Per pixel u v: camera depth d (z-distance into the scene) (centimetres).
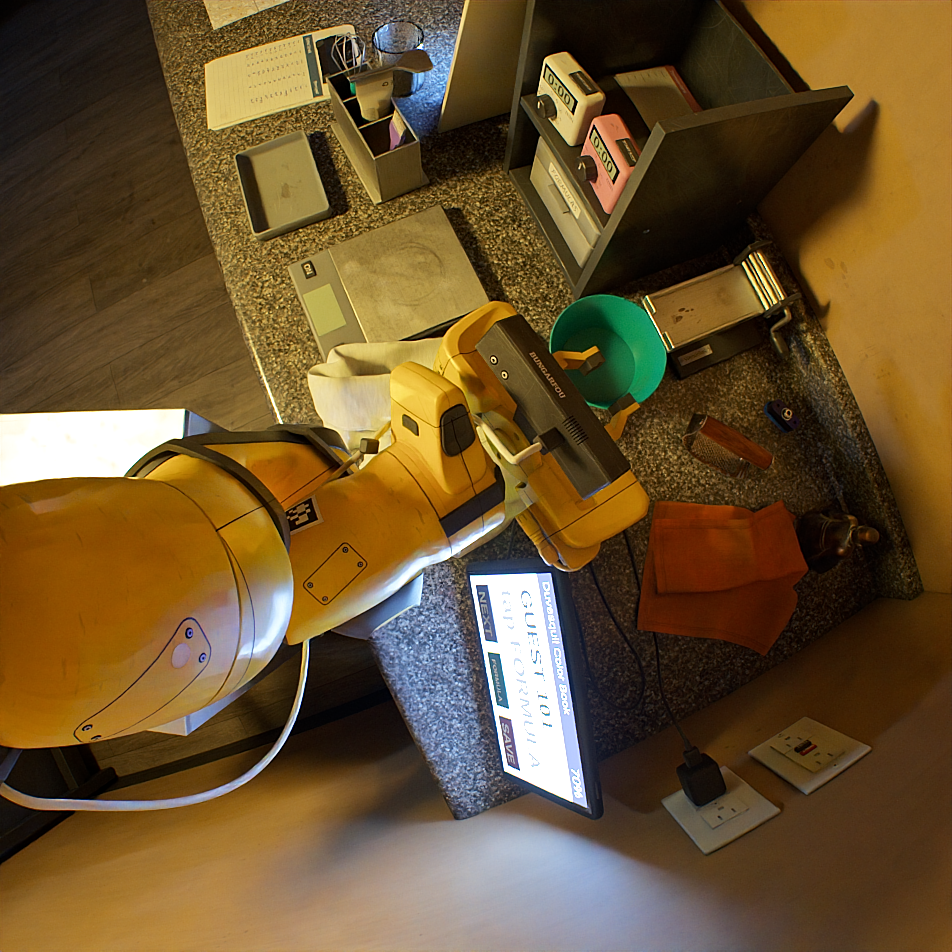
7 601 14.4
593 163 52.3
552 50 50.9
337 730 130.8
